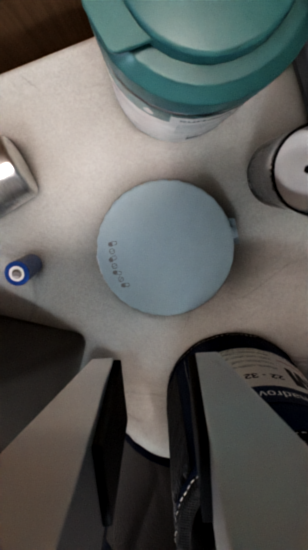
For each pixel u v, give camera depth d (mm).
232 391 79
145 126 230
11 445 68
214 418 71
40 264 283
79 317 298
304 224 285
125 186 278
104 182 277
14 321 292
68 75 261
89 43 258
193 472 189
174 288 260
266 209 283
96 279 292
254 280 294
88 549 62
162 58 132
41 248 286
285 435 64
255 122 270
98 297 295
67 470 60
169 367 308
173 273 256
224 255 259
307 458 59
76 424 72
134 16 122
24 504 54
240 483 55
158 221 249
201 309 298
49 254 287
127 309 297
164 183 250
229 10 120
